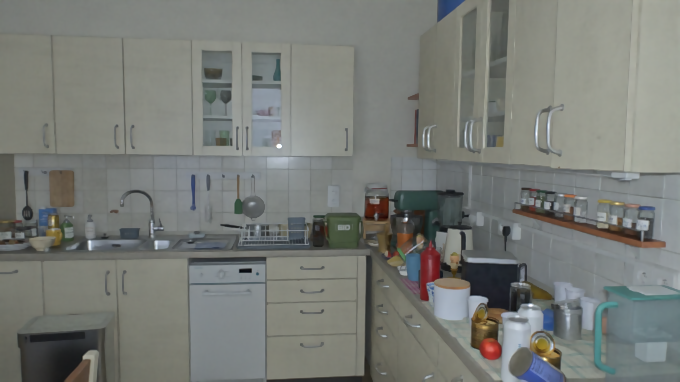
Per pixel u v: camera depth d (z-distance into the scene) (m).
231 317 3.031
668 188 1.502
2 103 2.991
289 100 3.187
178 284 2.972
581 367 1.415
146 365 2.993
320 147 3.237
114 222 3.450
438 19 2.715
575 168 1.379
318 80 3.197
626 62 1.193
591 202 1.871
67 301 2.906
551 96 1.521
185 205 3.496
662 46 1.185
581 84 1.353
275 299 3.049
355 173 3.623
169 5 3.371
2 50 2.965
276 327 3.065
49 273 2.880
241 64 3.133
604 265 1.797
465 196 3.125
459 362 1.613
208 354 3.035
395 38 3.570
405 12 3.562
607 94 1.256
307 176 3.578
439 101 2.572
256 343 3.063
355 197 3.639
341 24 3.516
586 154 1.334
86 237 3.303
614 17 1.231
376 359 2.968
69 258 2.866
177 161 3.462
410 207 3.111
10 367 2.901
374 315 3.029
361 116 3.591
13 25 3.270
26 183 3.317
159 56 3.071
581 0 1.351
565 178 2.040
